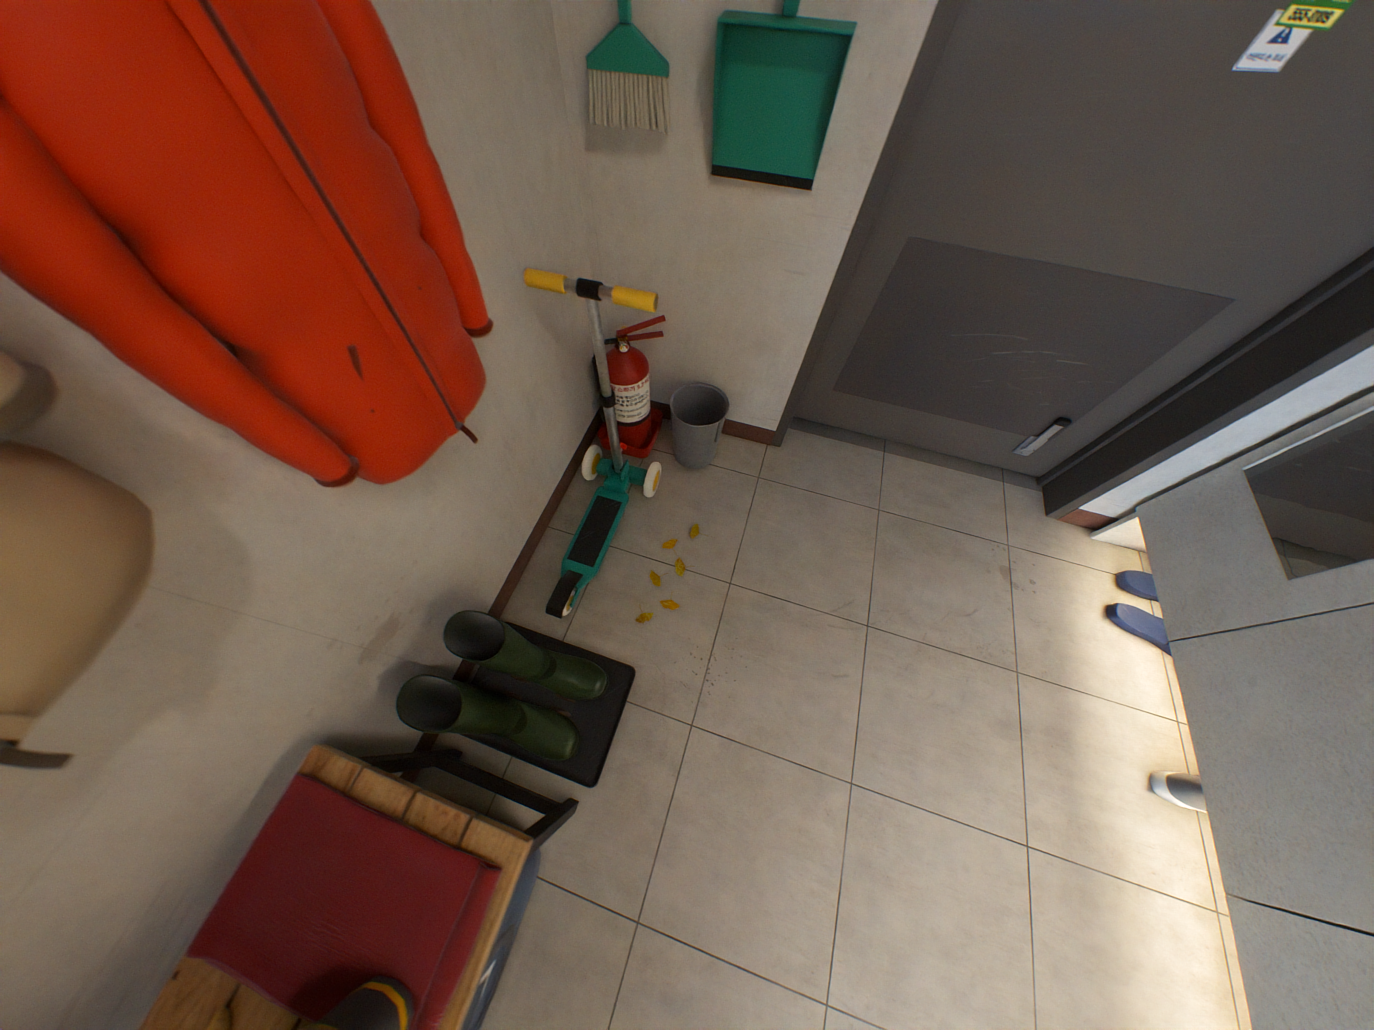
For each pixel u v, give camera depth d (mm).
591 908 826
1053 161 714
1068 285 861
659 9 615
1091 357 965
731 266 921
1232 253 733
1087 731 975
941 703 1007
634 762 950
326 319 358
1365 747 603
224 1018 431
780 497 1293
